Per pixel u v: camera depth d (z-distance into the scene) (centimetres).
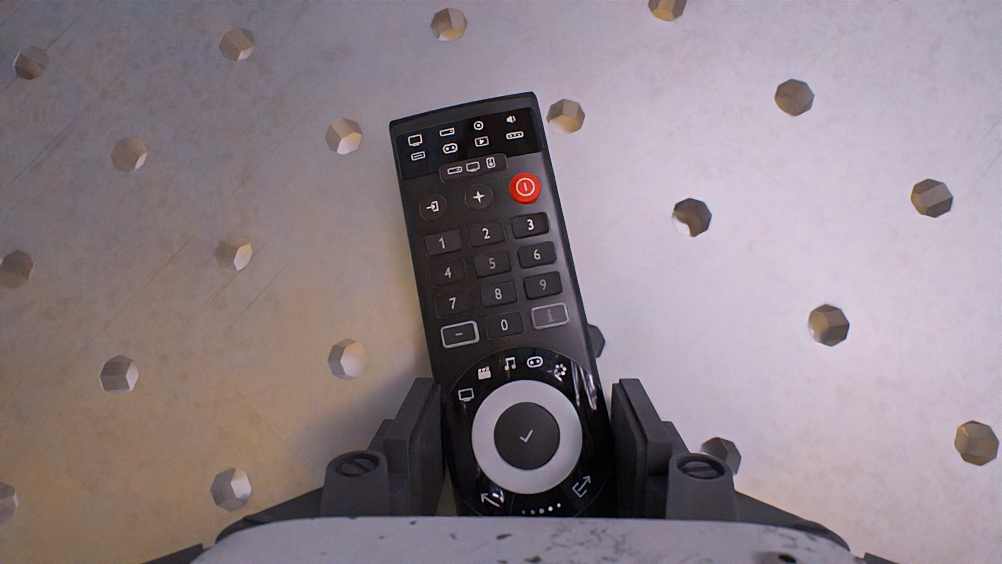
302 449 17.3
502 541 7.8
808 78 18.3
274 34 19.5
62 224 18.8
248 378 17.8
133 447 17.6
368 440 17.3
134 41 19.7
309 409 17.5
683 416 16.9
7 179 19.2
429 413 13.7
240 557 7.7
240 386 17.7
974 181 17.5
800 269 17.4
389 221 18.3
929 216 18.4
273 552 7.7
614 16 19.0
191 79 19.4
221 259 18.7
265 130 19.0
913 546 16.1
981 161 17.6
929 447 16.4
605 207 18.0
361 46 19.3
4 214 19.0
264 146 18.9
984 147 17.7
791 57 18.4
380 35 19.3
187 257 18.5
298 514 10.8
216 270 18.3
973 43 18.2
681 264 17.6
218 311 18.1
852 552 16.1
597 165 18.2
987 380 16.6
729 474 11.0
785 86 18.8
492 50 19.0
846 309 17.1
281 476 17.2
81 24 20.0
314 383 17.6
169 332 18.1
